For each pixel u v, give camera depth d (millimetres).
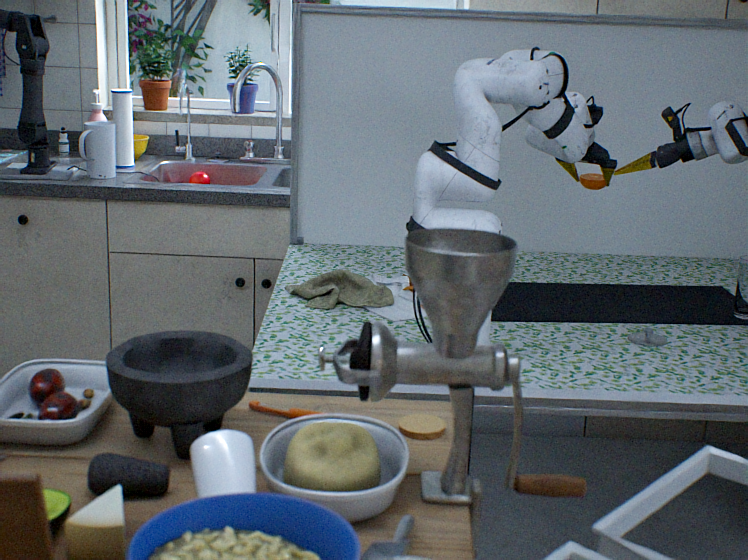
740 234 3059
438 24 2903
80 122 3731
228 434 1261
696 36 2907
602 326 2421
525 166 3009
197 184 3226
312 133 2988
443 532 1268
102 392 1632
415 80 2945
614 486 2878
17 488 934
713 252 3074
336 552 1083
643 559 1034
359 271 2799
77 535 1131
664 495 1172
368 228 3062
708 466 1256
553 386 2047
